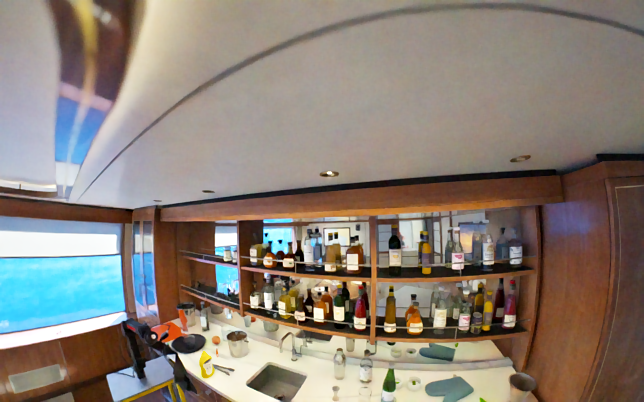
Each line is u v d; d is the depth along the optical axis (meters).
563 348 0.377
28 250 0.743
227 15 0.129
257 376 0.985
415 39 0.161
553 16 0.072
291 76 0.231
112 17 0.057
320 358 1.170
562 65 0.120
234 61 0.192
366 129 0.388
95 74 0.091
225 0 0.113
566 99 0.172
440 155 0.521
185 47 0.155
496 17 0.105
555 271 0.542
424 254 0.955
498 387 0.579
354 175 0.770
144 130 0.322
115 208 1.724
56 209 1.018
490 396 0.546
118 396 0.511
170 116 0.282
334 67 0.216
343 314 1.081
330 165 0.637
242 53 0.182
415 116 0.325
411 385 0.772
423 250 0.967
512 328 0.685
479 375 0.721
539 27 0.092
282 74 0.226
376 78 0.234
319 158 0.567
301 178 0.803
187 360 0.973
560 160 0.436
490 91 0.219
